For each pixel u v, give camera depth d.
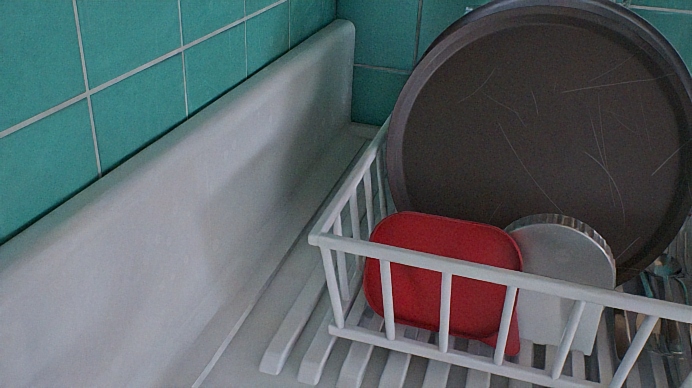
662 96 0.511
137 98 0.423
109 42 0.384
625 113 0.516
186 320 0.482
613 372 0.471
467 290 0.459
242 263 0.563
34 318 0.316
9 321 0.299
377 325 0.475
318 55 0.685
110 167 0.407
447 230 0.463
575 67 0.528
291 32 0.679
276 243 0.604
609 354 0.460
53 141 0.351
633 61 0.519
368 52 0.824
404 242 0.473
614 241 0.507
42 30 0.329
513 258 0.449
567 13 0.527
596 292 0.382
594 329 0.454
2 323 0.295
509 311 0.410
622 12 0.548
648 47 0.509
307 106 0.676
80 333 0.355
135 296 0.405
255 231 0.592
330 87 0.747
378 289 0.480
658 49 0.542
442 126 0.547
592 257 0.440
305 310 0.517
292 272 0.575
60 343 0.339
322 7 0.769
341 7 0.808
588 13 0.522
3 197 0.323
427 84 0.554
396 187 0.541
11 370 0.306
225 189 0.510
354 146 0.817
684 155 0.500
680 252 0.600
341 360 0.479
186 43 0.472
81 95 0.370
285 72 0.608
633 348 0.398
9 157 0.322
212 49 0.512
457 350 0.454
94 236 0.352
